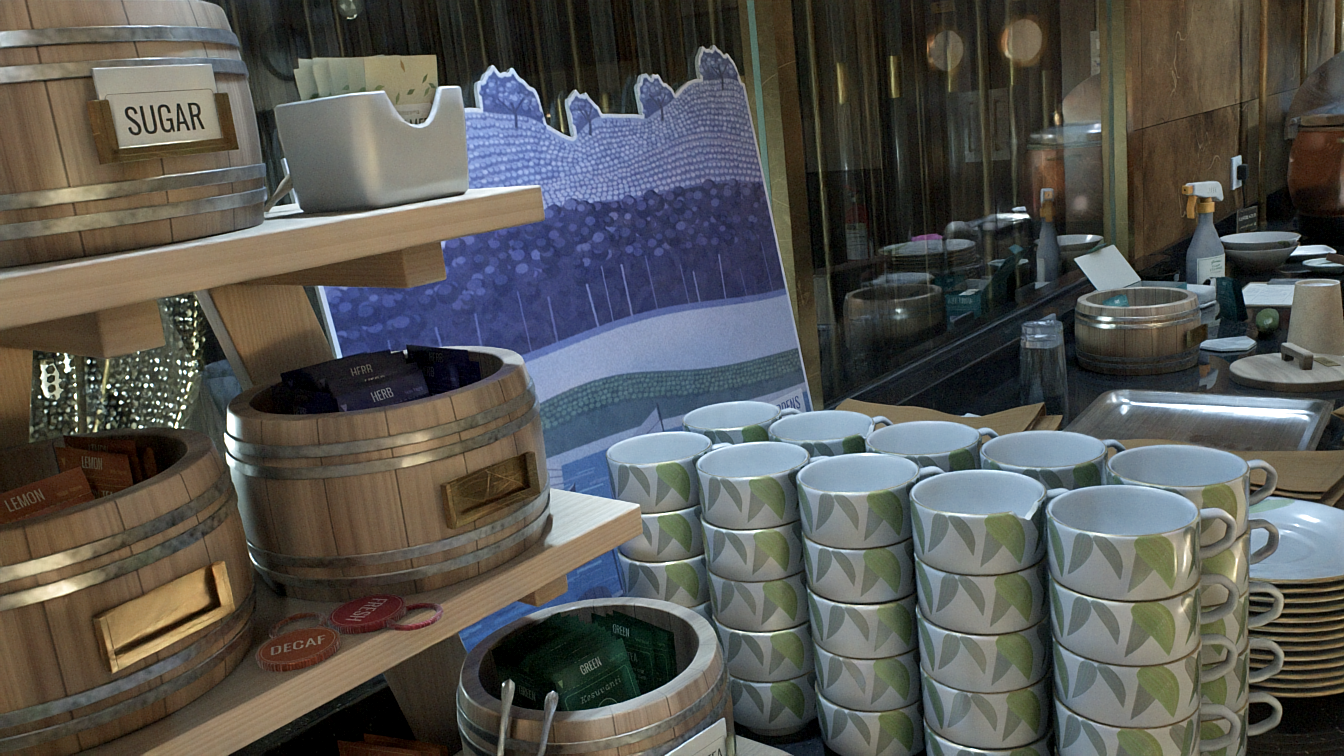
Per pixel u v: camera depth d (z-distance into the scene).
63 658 0.489
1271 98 3.318
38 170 0.470
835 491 0.844
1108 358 1.781
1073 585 0.674
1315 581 0.806
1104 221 2.378
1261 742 0.807
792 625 0.851
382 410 0.613
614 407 1.123
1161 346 1.745
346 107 0.581
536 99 1.076
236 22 3.568
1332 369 1.620
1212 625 0.728
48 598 0.482
